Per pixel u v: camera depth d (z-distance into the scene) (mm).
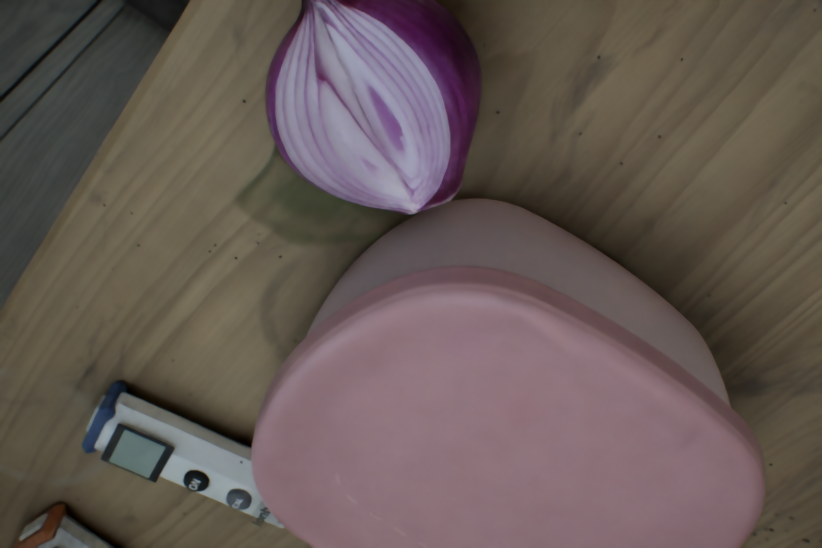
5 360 470
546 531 380
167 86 375
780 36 339
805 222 380
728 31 340
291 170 391
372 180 334
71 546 519
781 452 451
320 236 408
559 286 342
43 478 517
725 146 365
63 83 1114
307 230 407
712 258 394
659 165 372
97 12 1244
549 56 352
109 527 535
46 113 1065
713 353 422
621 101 359
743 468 344
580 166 376
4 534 549
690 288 403
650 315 366
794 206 376
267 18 355
